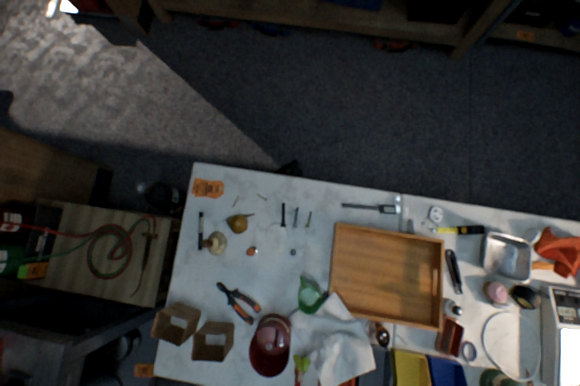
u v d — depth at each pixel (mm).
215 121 1899
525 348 924
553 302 899
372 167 1809
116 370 1481
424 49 1956
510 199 1747
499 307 909
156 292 1222
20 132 1926
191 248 1016
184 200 1669
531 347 924
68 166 1498
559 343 860
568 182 1756
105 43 2038
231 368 939
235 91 1936
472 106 1868
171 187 1528
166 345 958
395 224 1011
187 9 1895
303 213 1028
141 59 2004
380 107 1884
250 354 817
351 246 994
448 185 1774
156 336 852
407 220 1012
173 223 1324
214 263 1004
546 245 938
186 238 1023
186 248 1016
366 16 1790
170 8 1911
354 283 970
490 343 930
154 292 1222
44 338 833
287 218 1026
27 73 2011
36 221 1171
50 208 1230
